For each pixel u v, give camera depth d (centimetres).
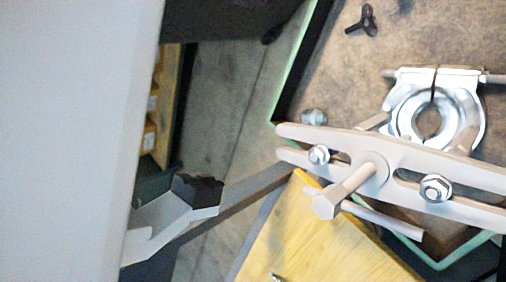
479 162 22.9
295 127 33.8
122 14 6.5
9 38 5.2
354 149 29.1
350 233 52.7
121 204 7.9
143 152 253.1
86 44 6.1
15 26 5.2
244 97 190.5
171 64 202.7
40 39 5.6
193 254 325.7
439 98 41.7
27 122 5.8
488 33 37.3
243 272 84.5
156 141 256.8
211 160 241.9
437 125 44.4
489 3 36.4
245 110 193.5
